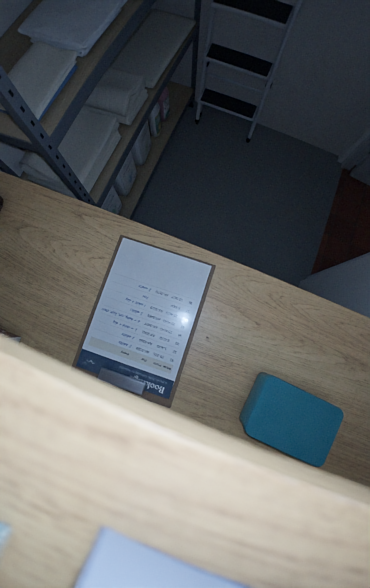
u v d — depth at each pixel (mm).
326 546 76
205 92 1314
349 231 1455
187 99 1430
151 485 79
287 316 498
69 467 79
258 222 1453
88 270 505
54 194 527
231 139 1527
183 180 1483
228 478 79
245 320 496
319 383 481
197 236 1435
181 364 479
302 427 414
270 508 78
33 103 543
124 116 936
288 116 1412
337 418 416
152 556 73
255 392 447
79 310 493
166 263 504
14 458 79
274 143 1529
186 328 487
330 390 479
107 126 871
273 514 78
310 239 1444
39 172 836
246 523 77
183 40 1026
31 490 77
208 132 1532
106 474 79
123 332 484
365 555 76
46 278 501
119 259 504
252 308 499
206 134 1530
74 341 485
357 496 84
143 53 1005
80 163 848
